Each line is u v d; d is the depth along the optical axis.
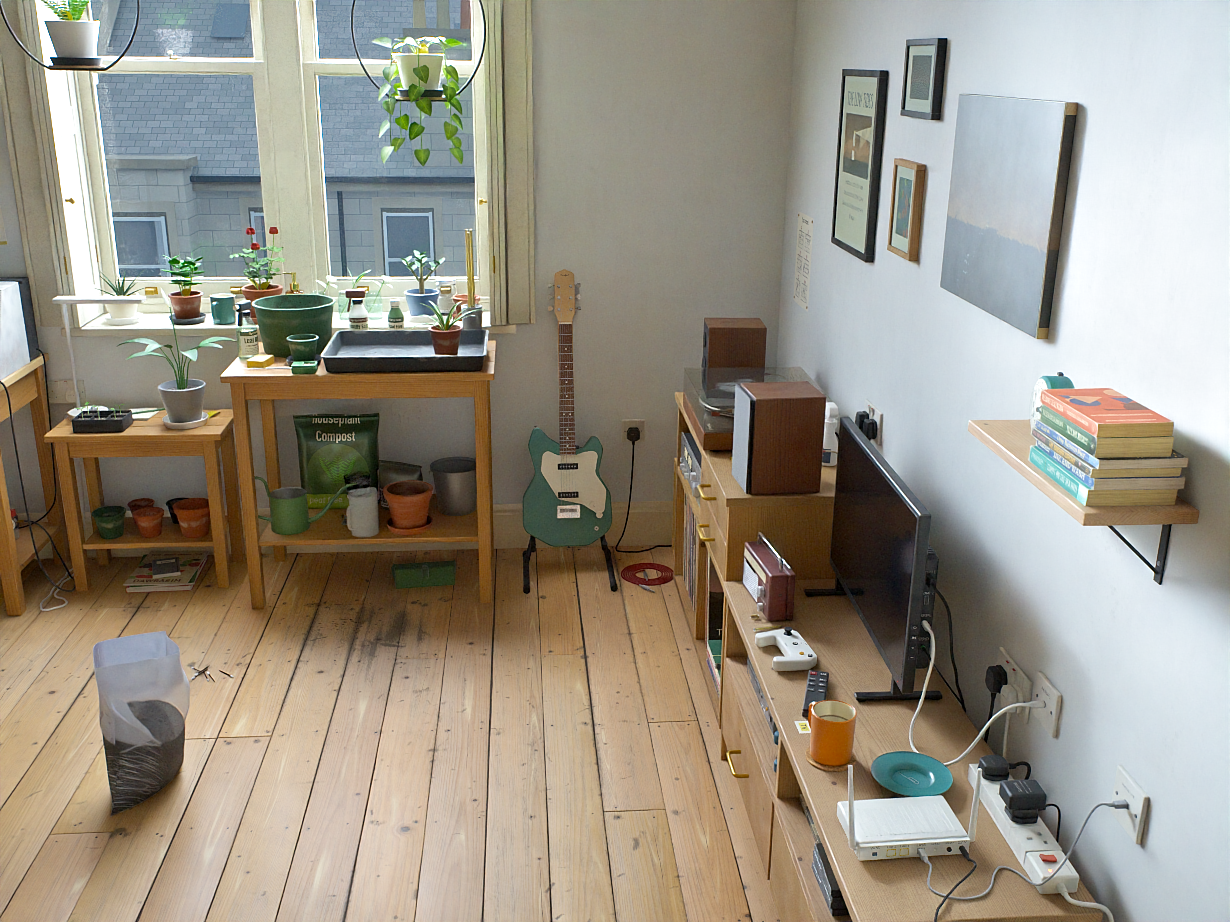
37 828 2.804
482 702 3.377
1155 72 1.730
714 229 4.135
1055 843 1.938
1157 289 1.734
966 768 2.201
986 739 2.342
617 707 3.359
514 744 3.172
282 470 4.282
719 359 3.632
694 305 4.215
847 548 2.773
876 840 1.941
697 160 4.054
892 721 2.355
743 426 2.921
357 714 3.307
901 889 1.877
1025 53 2.169
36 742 3.153
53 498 4.166
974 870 1.923
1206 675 1.624
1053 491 1.713
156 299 4.259
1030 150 2.101
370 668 3.556
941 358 2.625
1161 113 1.715
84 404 4.145
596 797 2.949
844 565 2.803
